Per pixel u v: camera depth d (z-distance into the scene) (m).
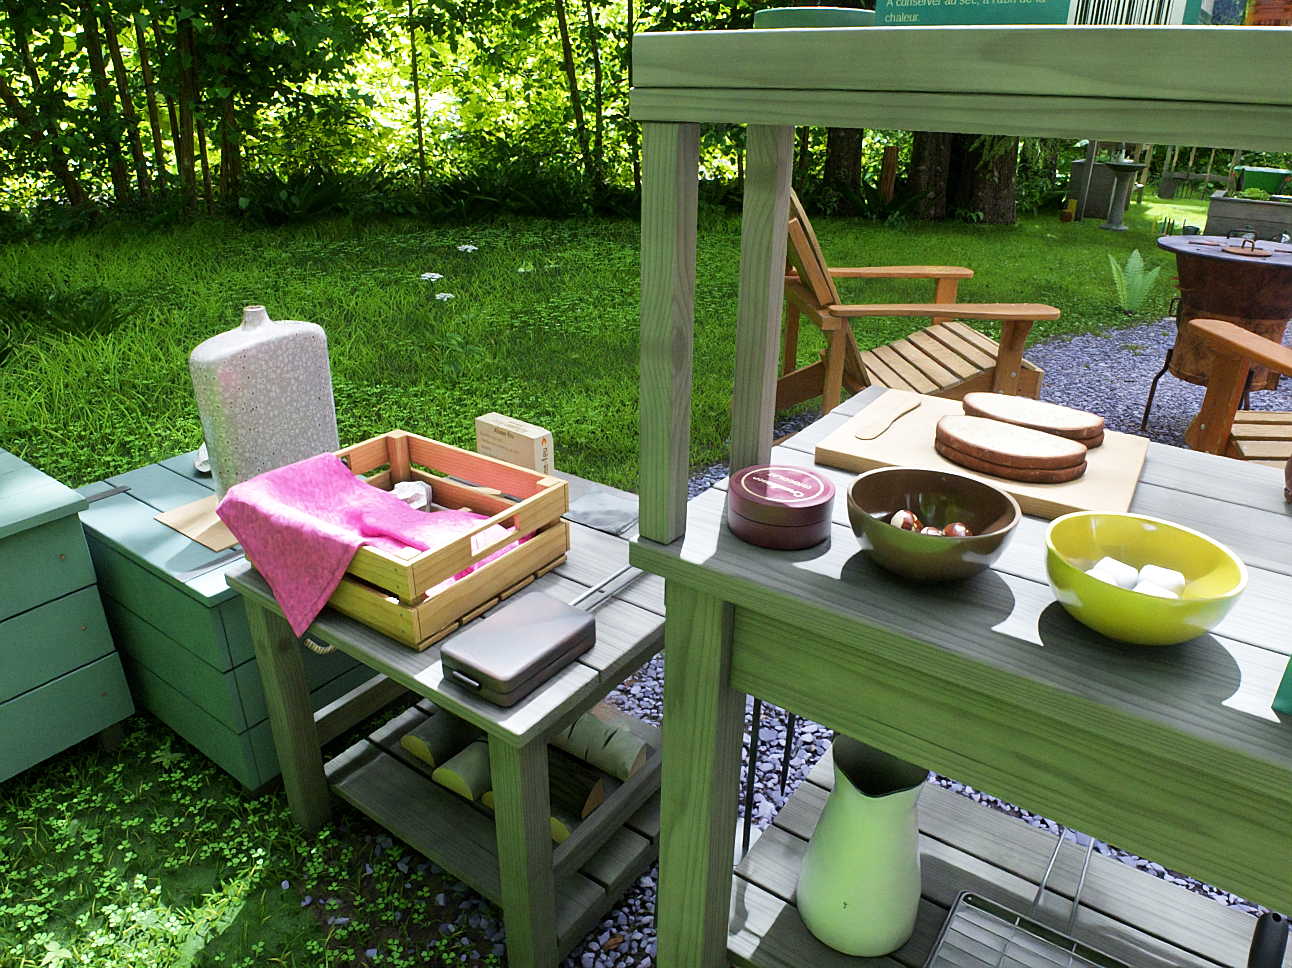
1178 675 0.582
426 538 1.203
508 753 0.984
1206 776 0.563
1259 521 0.803
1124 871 1.089
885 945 0.971
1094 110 0.453
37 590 1.402
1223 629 0.634
